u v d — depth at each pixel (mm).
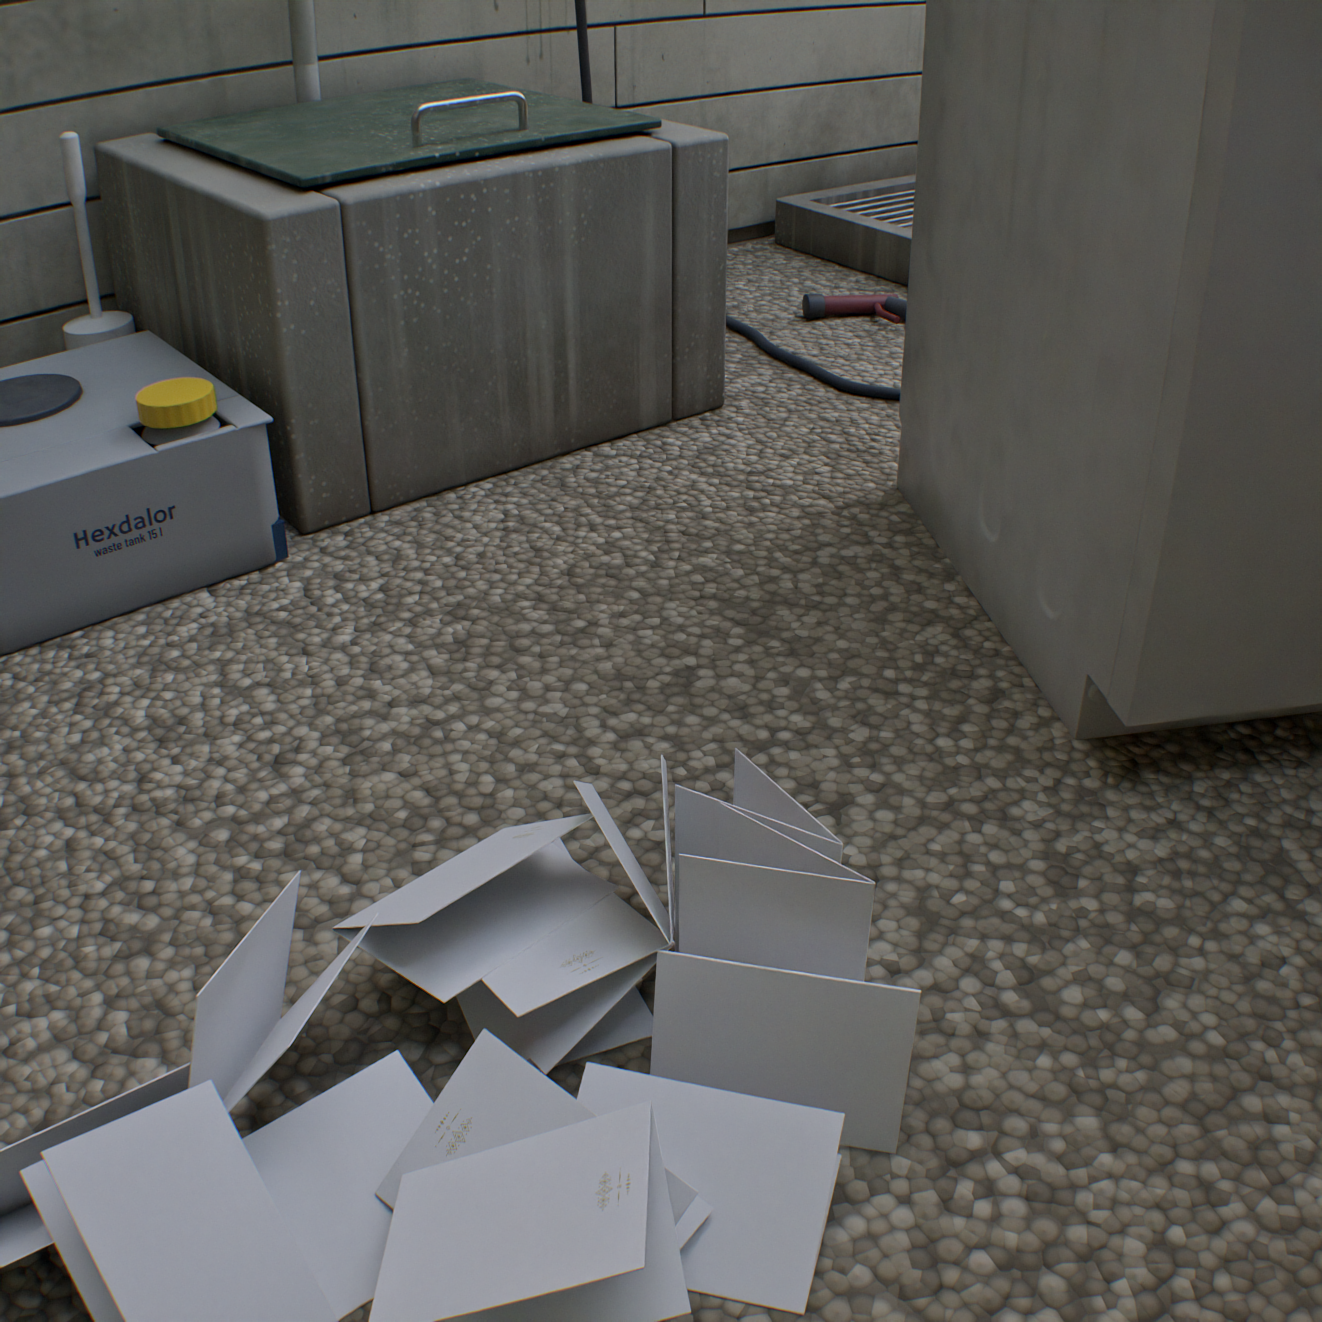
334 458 1482
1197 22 850
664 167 1590
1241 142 840
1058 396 1144
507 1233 676
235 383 1519
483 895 924
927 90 1365
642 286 1645
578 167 1517
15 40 1598
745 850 859
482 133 1548
